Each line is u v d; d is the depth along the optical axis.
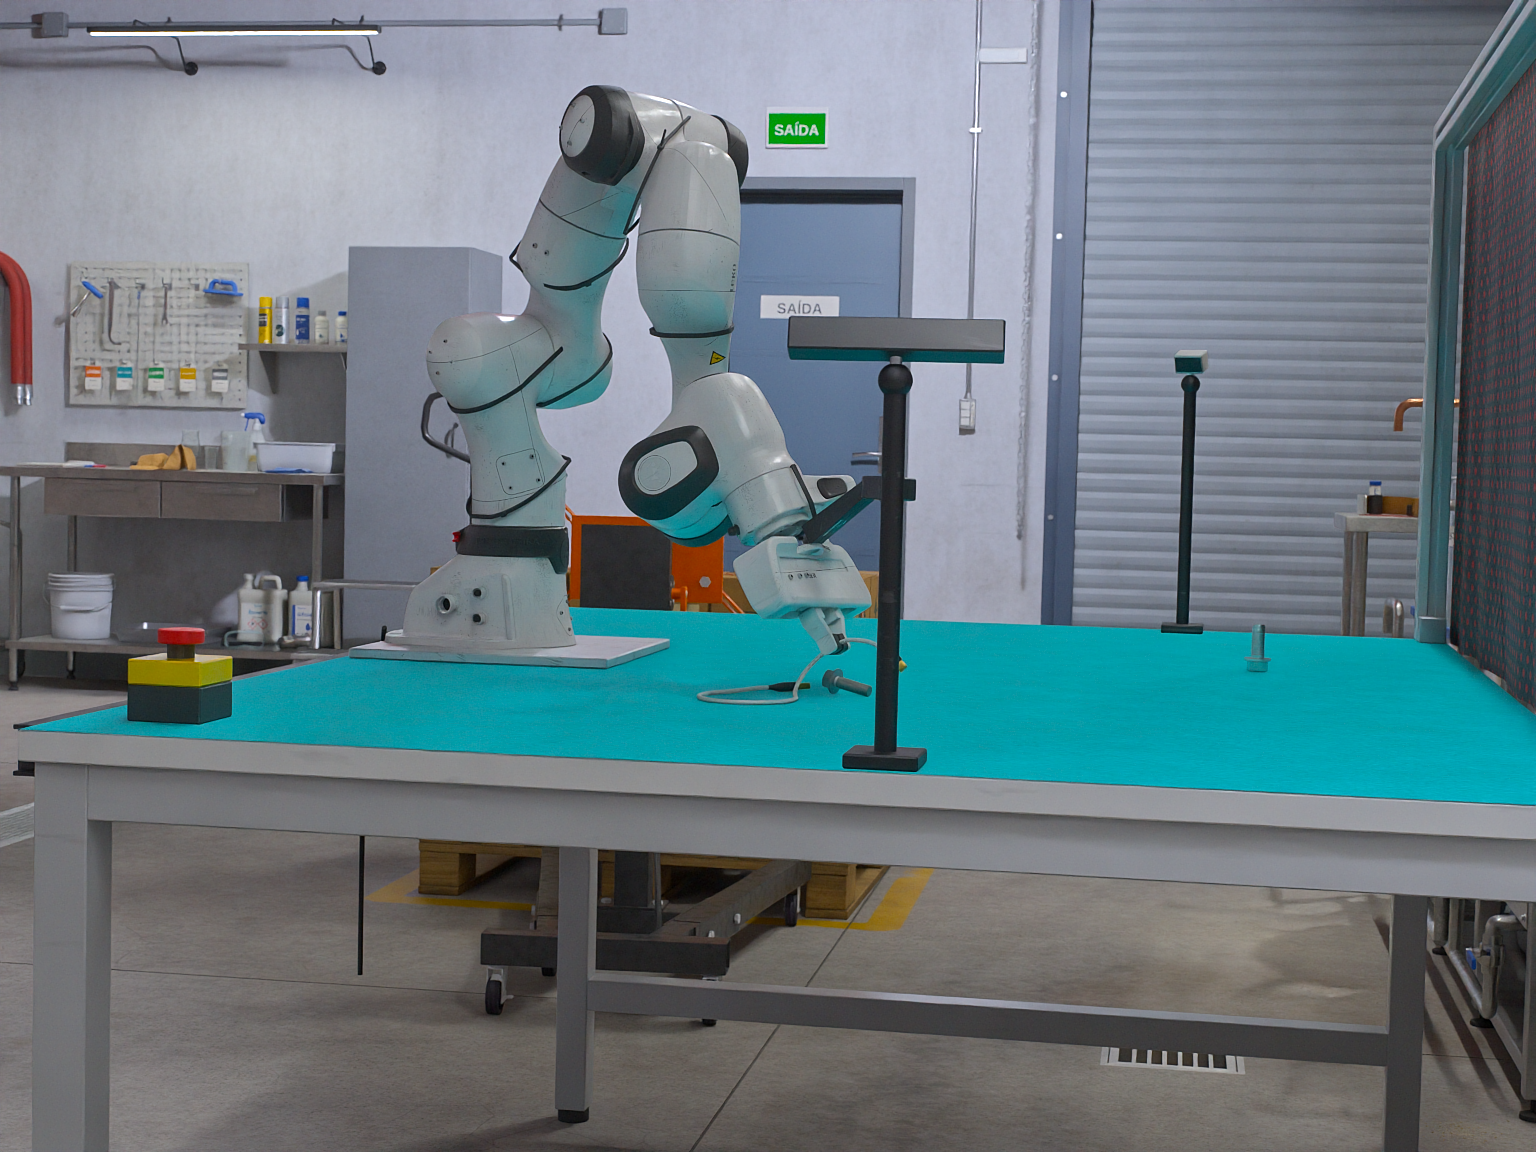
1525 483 2.562
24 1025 4.122
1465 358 3.272
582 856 3.584
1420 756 2.019
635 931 4.558
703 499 2.460
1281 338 9.061
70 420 9.964
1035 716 2.257
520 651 2.692
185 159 9.821
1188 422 3.392
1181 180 9.104
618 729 2.071
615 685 2.452
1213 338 9.105
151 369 9.823
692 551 4.645
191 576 9.907
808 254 9.565
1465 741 2.138
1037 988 4.602
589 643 2.825
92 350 9.901
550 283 2.692
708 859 5.280
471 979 4.560
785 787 1.849
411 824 1.918
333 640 9.510
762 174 9.419
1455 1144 3.611
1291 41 9.026
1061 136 9.207
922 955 4.880
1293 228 9.040
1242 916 5.384
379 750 1.910
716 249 2.480
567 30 9.523
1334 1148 3.575
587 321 2.739
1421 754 2.033
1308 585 9.058
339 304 9.740
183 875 5.567
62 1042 1.986
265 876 5.580
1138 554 9.164
